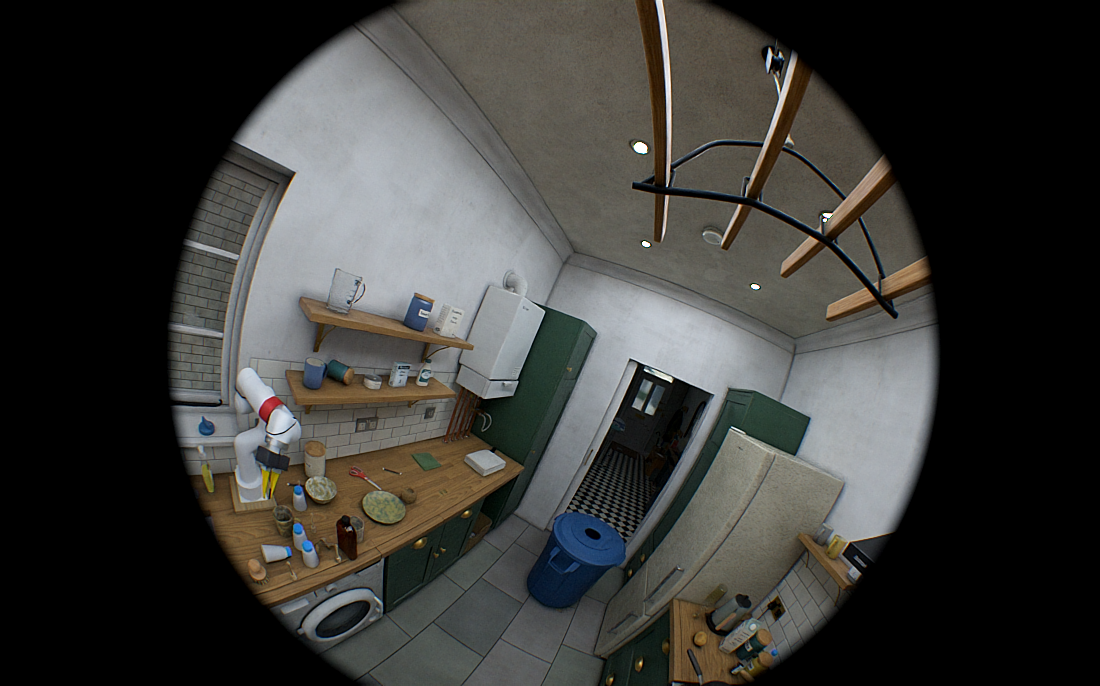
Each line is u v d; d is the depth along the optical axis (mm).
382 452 1249
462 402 1794
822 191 447
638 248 1772
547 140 964
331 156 494
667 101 144
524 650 888
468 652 755
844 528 473
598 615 1340
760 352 1850
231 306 440
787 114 94
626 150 857
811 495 706
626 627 920
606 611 1347
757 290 1393
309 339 723
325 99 328
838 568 323
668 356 2145
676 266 1752
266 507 425
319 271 674
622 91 549
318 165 471
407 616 837
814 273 849
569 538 1438
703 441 1959
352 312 808
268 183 400
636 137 756
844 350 992
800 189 519
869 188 84
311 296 678
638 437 6568
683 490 1861
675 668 393
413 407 1437
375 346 1057
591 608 1411
